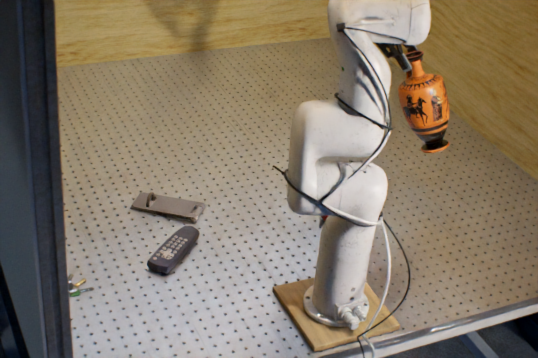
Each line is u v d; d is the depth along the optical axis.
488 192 2.102
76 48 2.480
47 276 1.234
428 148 1.936
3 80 1.225
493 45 2.240
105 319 1.612
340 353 1.597
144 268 1.750
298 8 2.721
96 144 2.142
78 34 2.460
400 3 1.448
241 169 2.099
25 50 1.045
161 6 2.523
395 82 2.582
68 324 1.296
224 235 1.868
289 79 2.538
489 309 1.727
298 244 1.862
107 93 2.375
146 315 1.632
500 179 2.159
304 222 1.935
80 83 2.413
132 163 2.081
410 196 2.058
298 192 1.479
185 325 1.618
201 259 1.791
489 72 2.274
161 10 2.530
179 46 2.617
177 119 2.282
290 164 1.497
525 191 2.123
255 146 2.196
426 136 1.912
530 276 1.830
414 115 1.886
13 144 1.226
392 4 1.446
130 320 1.616
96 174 2.034
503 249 1.906
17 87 1.101
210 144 2.188
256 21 2.683
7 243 1.528
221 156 2.142
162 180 2.029
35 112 1.093
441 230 1.949
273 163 2.134
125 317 1.622
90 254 1.773
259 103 2.395
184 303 1.671
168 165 2.087
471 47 2.326
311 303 1.666
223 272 1.761
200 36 2.630
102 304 1.647
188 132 2.229
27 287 1.350
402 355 2.705
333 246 1.559
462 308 1.724
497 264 1.857
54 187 1.163
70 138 2.157
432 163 2.197
